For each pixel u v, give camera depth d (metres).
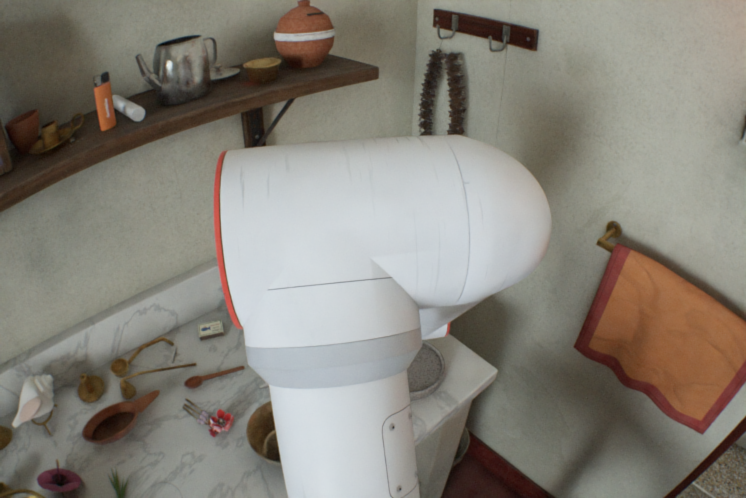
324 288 0.238
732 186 0.544
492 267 0.267
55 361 0.667
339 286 0.239
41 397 0.578
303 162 0.252
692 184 0.613
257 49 0.735
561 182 0.838
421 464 0.978
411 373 0.768
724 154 0.537
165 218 0.768
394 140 0.277
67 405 0.661
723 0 0.427
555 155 0.825
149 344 0.774
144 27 0.570
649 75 0.600
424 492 1.038
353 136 0.990
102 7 0.496
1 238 0.528
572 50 0.698
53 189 0.580
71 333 0.687
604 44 0.642
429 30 0.929
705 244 0.626
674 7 0.496
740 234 0.556
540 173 0.870
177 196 0.766
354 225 0.243
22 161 0.439
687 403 0.649
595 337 0.800
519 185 0.273
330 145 0.268
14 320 0.595
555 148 0.818
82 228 0.652
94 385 0.708
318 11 0.637
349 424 0.244
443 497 1.340
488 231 0.256
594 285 0.863
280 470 0.627
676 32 0.517
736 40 0.438
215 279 0.875
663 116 0.612
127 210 0.705
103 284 0.727
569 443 1.078
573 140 0.780
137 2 0.535
